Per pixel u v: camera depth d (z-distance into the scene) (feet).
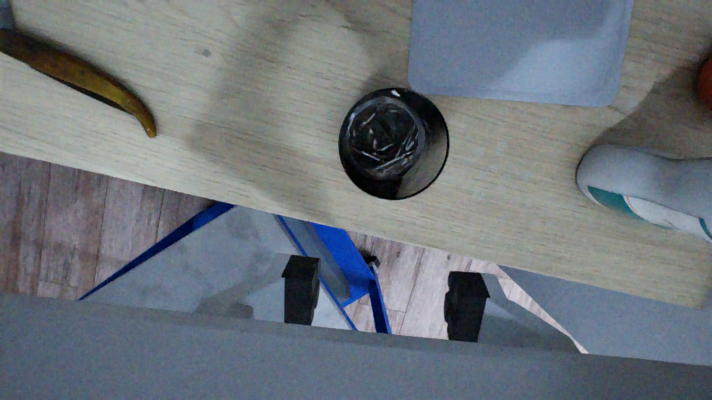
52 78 1.173
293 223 3.336
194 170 1.281
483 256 1.406
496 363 0.256
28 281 4.352
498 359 0.259
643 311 1.780
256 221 1.893
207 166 1.282
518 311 0.361
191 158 1.273
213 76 1.228
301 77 1.246
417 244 1.381
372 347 0.261
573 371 0.254
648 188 1.061
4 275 4.322
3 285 4.343
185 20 1.191
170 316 0.276
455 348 0.268
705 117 1.357
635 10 1.270
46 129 1.227
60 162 1.249
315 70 1.244
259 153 1.284
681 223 0.960
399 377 0.239
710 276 1.483
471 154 1.330
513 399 0.230
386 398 0.224
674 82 1.326
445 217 1.368
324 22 1.218
